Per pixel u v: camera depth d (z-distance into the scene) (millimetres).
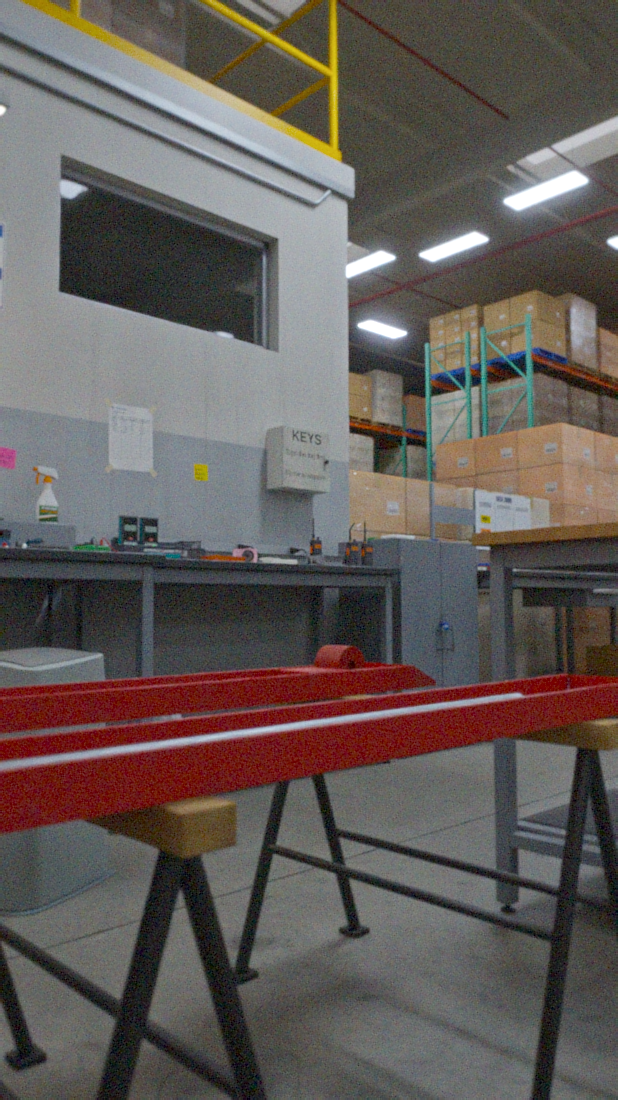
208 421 3905
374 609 4115
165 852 765
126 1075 715
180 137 3886
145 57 3800
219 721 999
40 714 1228
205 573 3195
